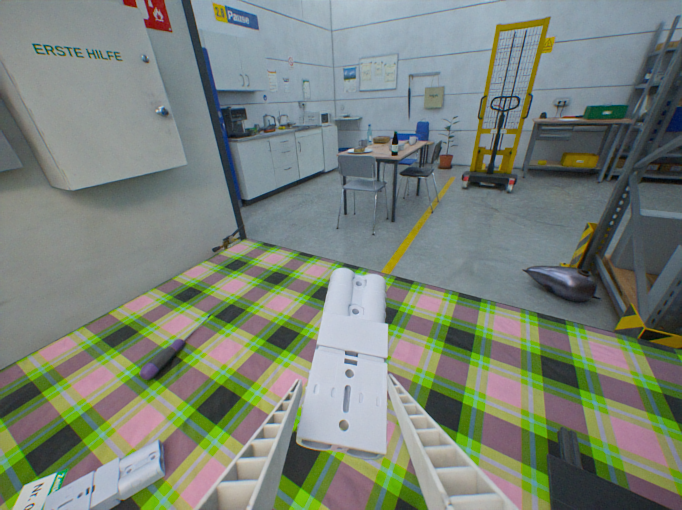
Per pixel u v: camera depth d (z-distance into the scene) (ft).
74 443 1.510
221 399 1.700
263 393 1.723
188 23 3.511
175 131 3.182
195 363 1.948
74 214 2.920
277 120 15.462
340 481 1.307
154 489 1.311
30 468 1.412
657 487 1.237
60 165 2.401
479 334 2.070
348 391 0.601
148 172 3.020
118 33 2.565
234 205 4.721
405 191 12.620
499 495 0.270
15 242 2.589
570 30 13.384
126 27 2.607
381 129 19.851
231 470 0.333
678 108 5.036
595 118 12.674
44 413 1.669
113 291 3.385
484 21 14.717
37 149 2.468
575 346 1.936
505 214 10.633
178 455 1.435
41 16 2.141
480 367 1.820
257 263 3.140
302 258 3.196
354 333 0.670
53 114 2.302
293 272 2.940
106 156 2.669
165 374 1.878
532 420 1.512
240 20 12.557
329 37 18.500
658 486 1.240
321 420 0.528
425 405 1.612
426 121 18.205
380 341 0.665
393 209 10.182
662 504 1.186
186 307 2.500
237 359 1.963
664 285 4.756
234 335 2.169
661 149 4.794
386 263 7.847
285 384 1.771
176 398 1.718
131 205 3.371
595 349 1.906
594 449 1.378
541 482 1.271
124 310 2.501
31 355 2.078
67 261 2.947
